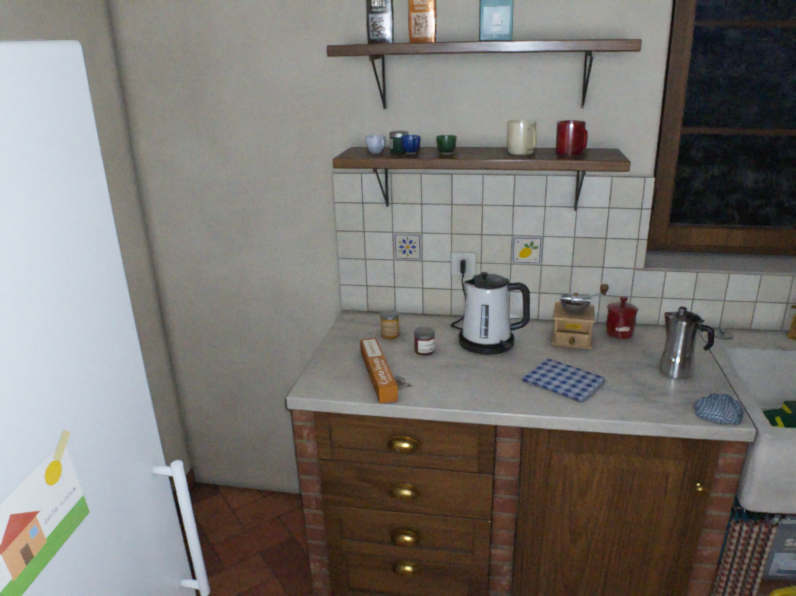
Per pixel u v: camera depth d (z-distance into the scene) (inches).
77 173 36.20
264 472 105.03
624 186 76.17
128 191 85.98
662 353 70.92
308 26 75.88
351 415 68.23
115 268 40.35
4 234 30.91
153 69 81.40
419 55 74.94
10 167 31.06
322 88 78.54
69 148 35.39
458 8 72.12
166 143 85.16
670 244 86.02
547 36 71.58
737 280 78.05
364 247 85.53
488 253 82.64
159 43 79.91
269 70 78.82
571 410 64.12
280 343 94.40
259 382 97.92
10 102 30.77
